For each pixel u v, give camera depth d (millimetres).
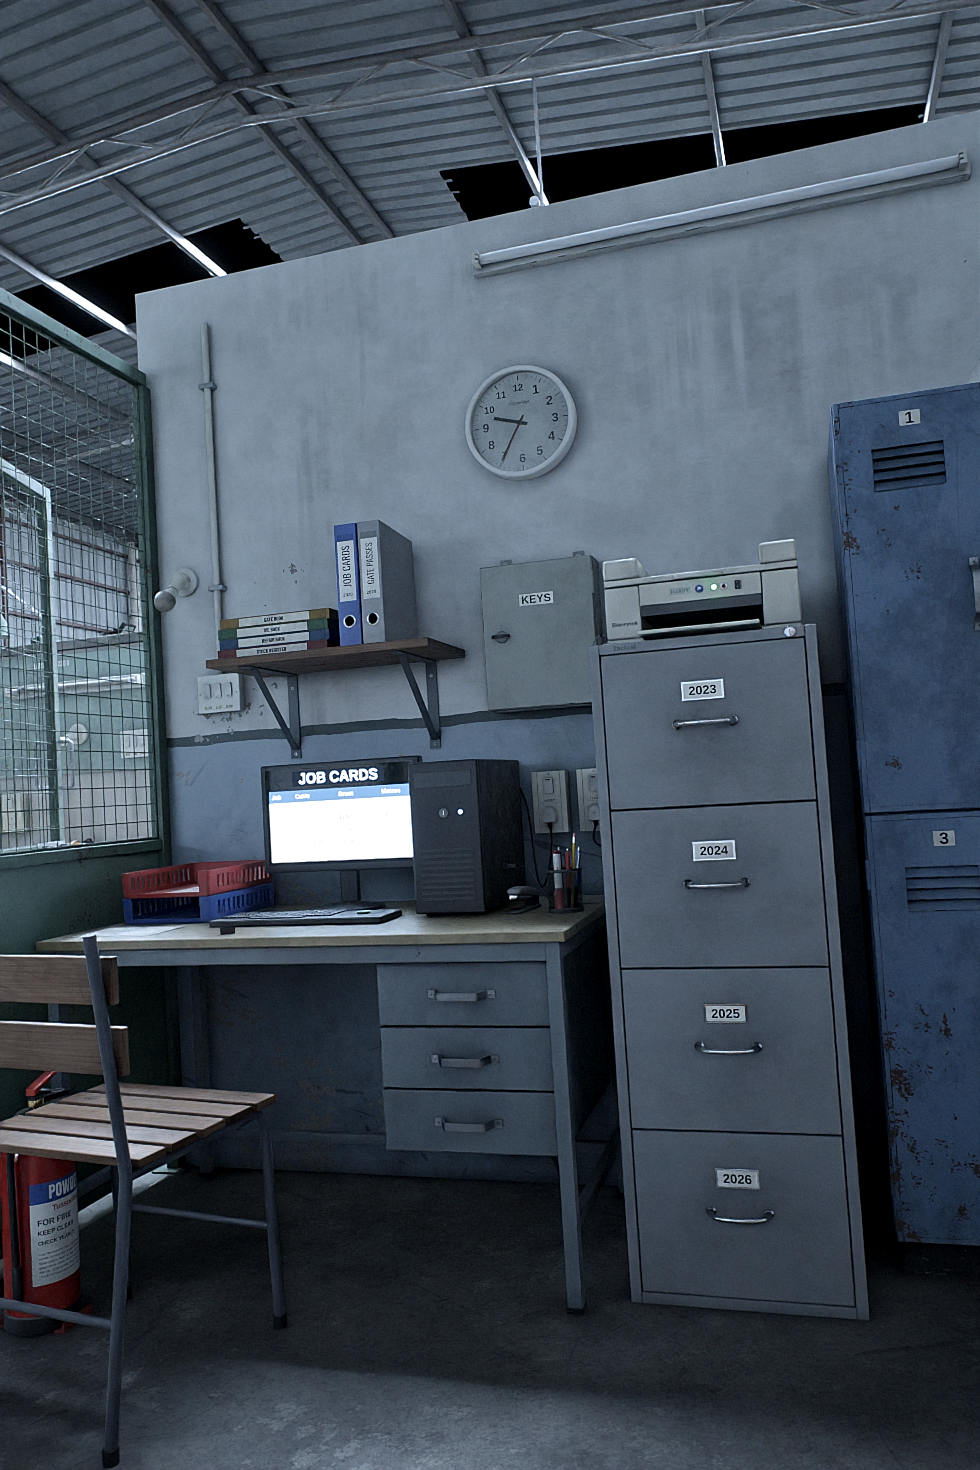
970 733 2165
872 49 7437
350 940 2273
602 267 2869
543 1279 2285
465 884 2476
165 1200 2877
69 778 4420
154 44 7467
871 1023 2595
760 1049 2100
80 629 17305
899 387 2645
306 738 3075
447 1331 2090
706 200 2795
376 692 3017
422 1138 2265
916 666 2198
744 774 2129
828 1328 2015
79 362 11950
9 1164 2165
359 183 9345
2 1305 1870
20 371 11705
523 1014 2211
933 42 7391
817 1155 2068
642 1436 1719
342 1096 3009
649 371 2824
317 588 3080
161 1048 3098
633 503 2826
